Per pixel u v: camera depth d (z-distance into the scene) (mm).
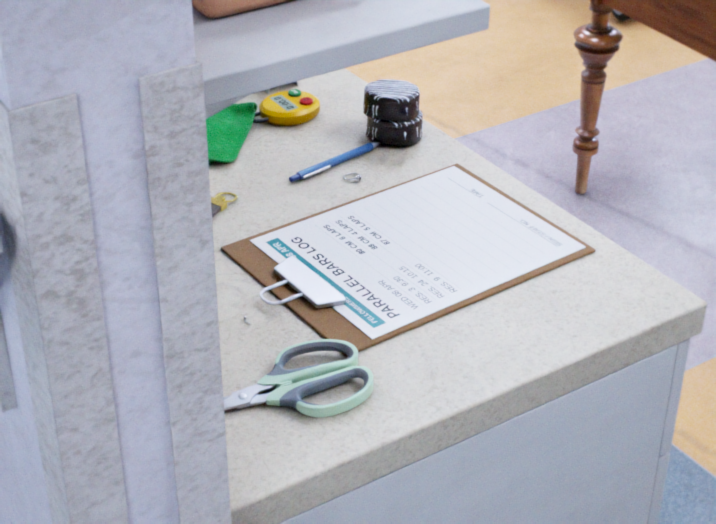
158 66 796
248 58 887
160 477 958
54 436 889
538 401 1218
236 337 1248
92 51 767
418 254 1364
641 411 1325
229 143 1562
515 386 1189
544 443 1255
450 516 1225
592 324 1269
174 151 828
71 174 794
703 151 3482
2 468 1088
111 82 783
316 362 1216
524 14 4266
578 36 3051
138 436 927
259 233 1399
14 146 764
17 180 776
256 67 878
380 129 1560
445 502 1210
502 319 1275
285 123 1611
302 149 1566
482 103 3717
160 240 854
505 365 1214
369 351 1231
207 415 951
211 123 1579
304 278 1314
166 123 815
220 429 966
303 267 1331
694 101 3733
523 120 3629
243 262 1352
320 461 1102
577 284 1326
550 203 1462
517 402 1200
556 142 3521
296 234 1396
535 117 3645
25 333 870
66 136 780
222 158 1529
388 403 1167
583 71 3123
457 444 1179
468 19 963
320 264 1347
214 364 932
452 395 1176
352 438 1127
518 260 1355
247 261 1353
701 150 3486
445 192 1472
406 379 1195
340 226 1410
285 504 1086
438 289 1310
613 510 1385
